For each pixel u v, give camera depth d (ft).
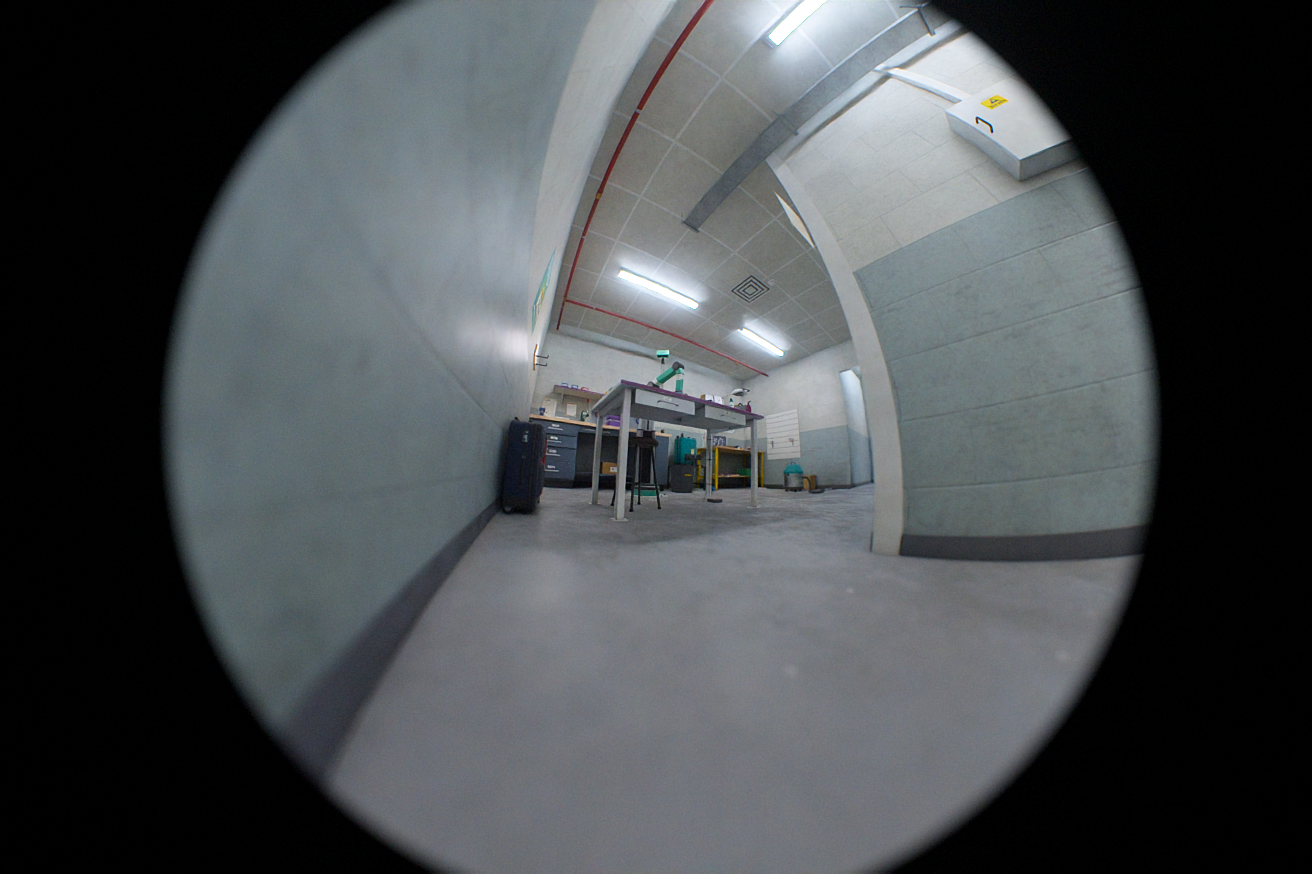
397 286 0.476
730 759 0.290
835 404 11.744
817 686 0.516
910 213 1.383
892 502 1.777
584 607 1.227
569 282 8.254
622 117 2.825
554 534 2.768
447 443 1.286
